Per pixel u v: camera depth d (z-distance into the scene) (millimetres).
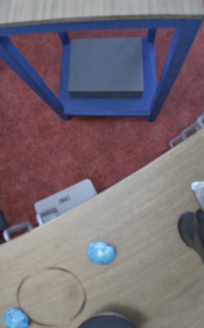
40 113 1322
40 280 313
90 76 1053
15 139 1307
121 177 1137
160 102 876
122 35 1358
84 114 1130
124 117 1220
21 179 1235
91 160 1191
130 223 314
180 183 316
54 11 454
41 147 1264
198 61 1221
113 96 1076
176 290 272
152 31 1066
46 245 328
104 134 1216
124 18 431
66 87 1171
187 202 306
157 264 289
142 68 1014
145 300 276
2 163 1282
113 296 287
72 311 290
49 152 1247
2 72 1452
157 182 323
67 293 300
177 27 441
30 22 466
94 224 324
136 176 332
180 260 284
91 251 293
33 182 1217
